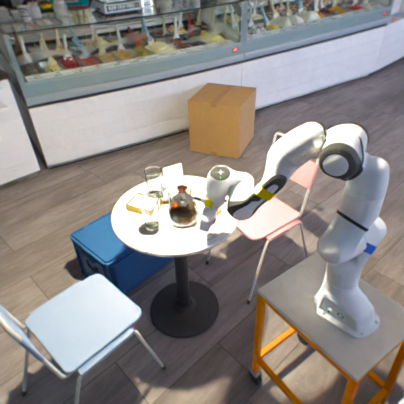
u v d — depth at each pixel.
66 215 3.063
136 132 3.821
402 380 1.936
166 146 3.947
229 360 2.025
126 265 2.301
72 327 1.671
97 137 3.637
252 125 3.921
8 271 2.599
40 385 1.969
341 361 1.303
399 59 5.787
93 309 1.740
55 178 3.509
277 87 4.486
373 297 1.508
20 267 2.623
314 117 4.373
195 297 2.321
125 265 2.294
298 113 4.479
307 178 2.174
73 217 3.039
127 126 3.738
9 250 2.762
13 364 2.067
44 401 1.907
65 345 1.604
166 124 3.953
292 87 4.609
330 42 4.565
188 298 2.214
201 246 1.638
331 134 1.131
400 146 3.763
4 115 3.112
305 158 1.166
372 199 1.128
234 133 3.547
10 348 2.141
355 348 1.340
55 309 1.751
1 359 2.094
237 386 1.918
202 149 3.791
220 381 1.939
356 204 1.153
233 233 2.820
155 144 3.989
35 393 1.940
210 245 1.641
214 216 1.468
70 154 3.587
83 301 1.779
